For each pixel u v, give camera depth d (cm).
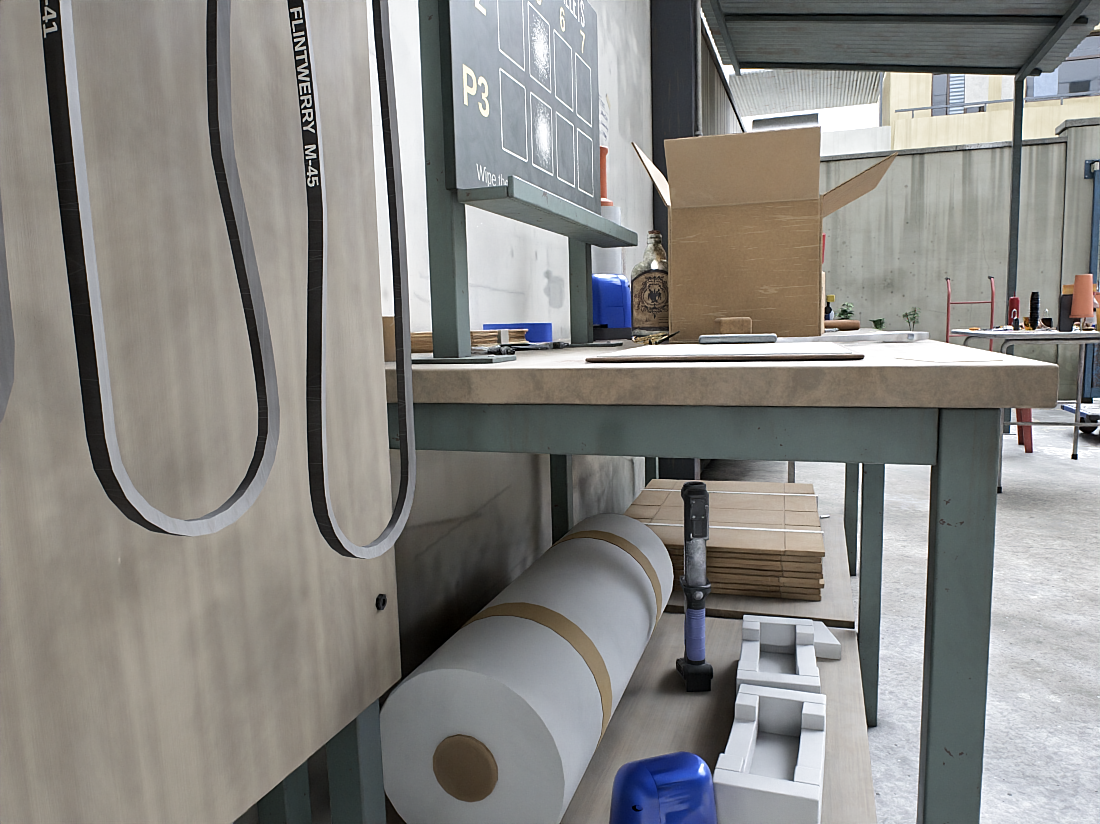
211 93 35.3
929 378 53.4
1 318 25.8
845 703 123.0
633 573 129.4
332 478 49.7
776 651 135.7
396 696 89.0
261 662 43.5
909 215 714.0
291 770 46.1
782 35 485.5
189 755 38.5
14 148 29.6
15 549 29.9
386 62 48.9
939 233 707.8
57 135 28.3
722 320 103.2
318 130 42.2
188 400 38.2
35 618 30.7
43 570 31.0
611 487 235.5
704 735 114.8
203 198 38.9
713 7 431.3
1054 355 690.1
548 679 89.4
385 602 55.5
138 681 35.5
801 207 113.2
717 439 60.8
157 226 36.2
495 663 87.4
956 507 55.7
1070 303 335.2
